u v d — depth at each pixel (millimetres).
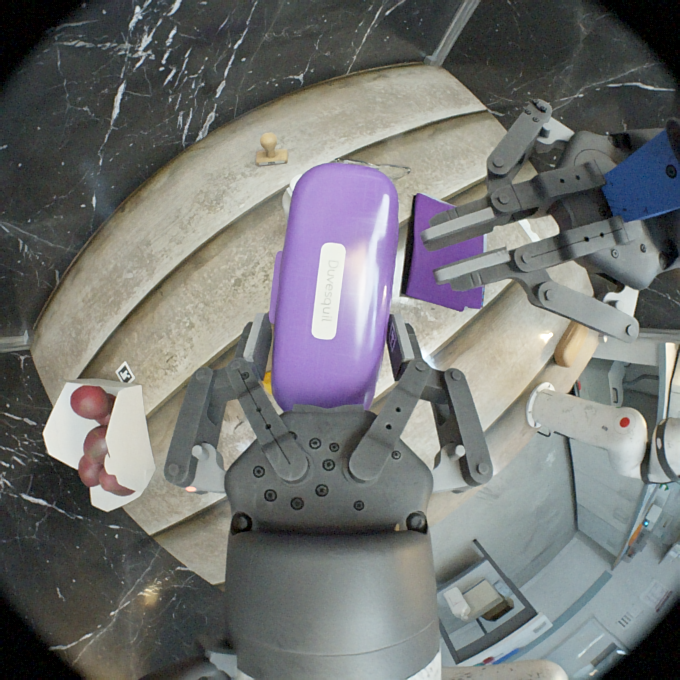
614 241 56
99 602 137
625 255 57
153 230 376
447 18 230
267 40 214
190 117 299
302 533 64
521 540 1485
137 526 392
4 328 224
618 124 162
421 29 273
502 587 1132
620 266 60
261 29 183
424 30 277
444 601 1157
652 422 708
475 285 102
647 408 804
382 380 449
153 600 251
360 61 359
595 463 1063
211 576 433
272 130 390
